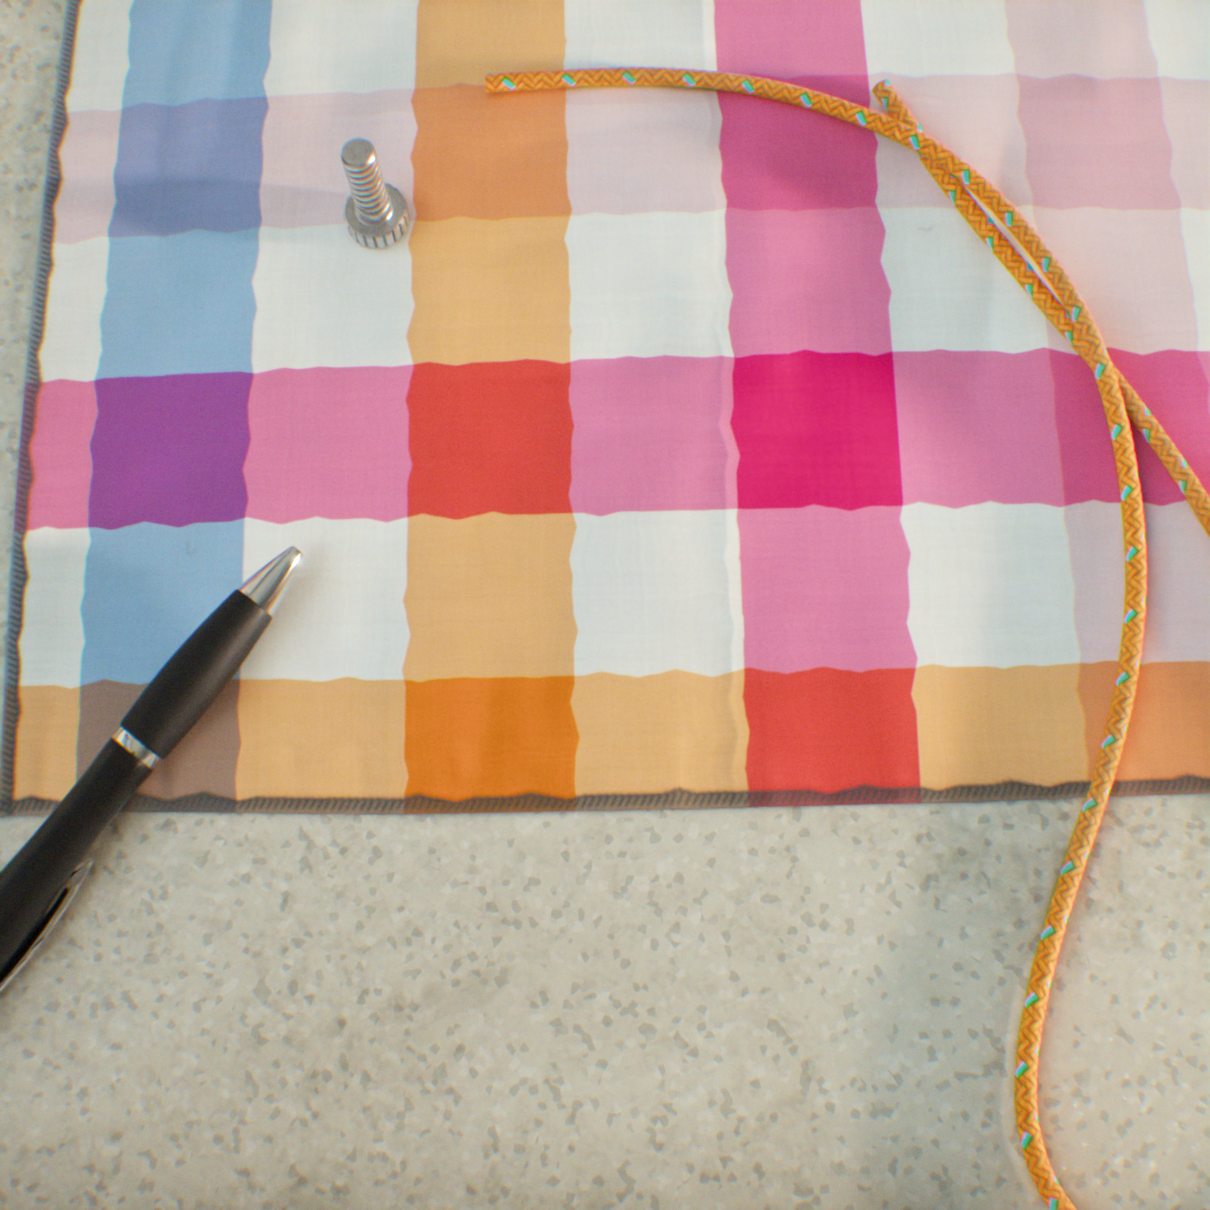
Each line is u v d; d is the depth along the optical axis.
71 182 0.442
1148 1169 0.373
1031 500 0.413
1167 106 0.439
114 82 0.449
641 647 0.406
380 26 0.451
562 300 0.429
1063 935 0.387
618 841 0.395
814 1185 0.374
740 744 0.399
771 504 0.414
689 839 0.395
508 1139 0.379
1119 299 0.426
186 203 0.439
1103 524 0.411
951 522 0.412
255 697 0.405
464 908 0.392
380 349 0.427
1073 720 0.399
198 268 0.434
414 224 0.435
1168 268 0.428
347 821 0.398
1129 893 0.389
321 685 0.406
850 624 0.406
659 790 0.397
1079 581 0.407
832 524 0.412
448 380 0.424
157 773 0.401
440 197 0.437
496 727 0.402
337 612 0.410
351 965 0.390
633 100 0.442
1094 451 0.415
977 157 0.436
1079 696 0.400
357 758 0.401
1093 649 0.403
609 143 0.439
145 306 0.432
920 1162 0.375
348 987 0.388
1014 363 0.422
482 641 0.407
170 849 0.397
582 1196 0.375
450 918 0.392
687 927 0.390
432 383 0.424
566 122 0.441
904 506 0.413
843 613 0.407
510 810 0.397
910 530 0.411
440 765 0.400
